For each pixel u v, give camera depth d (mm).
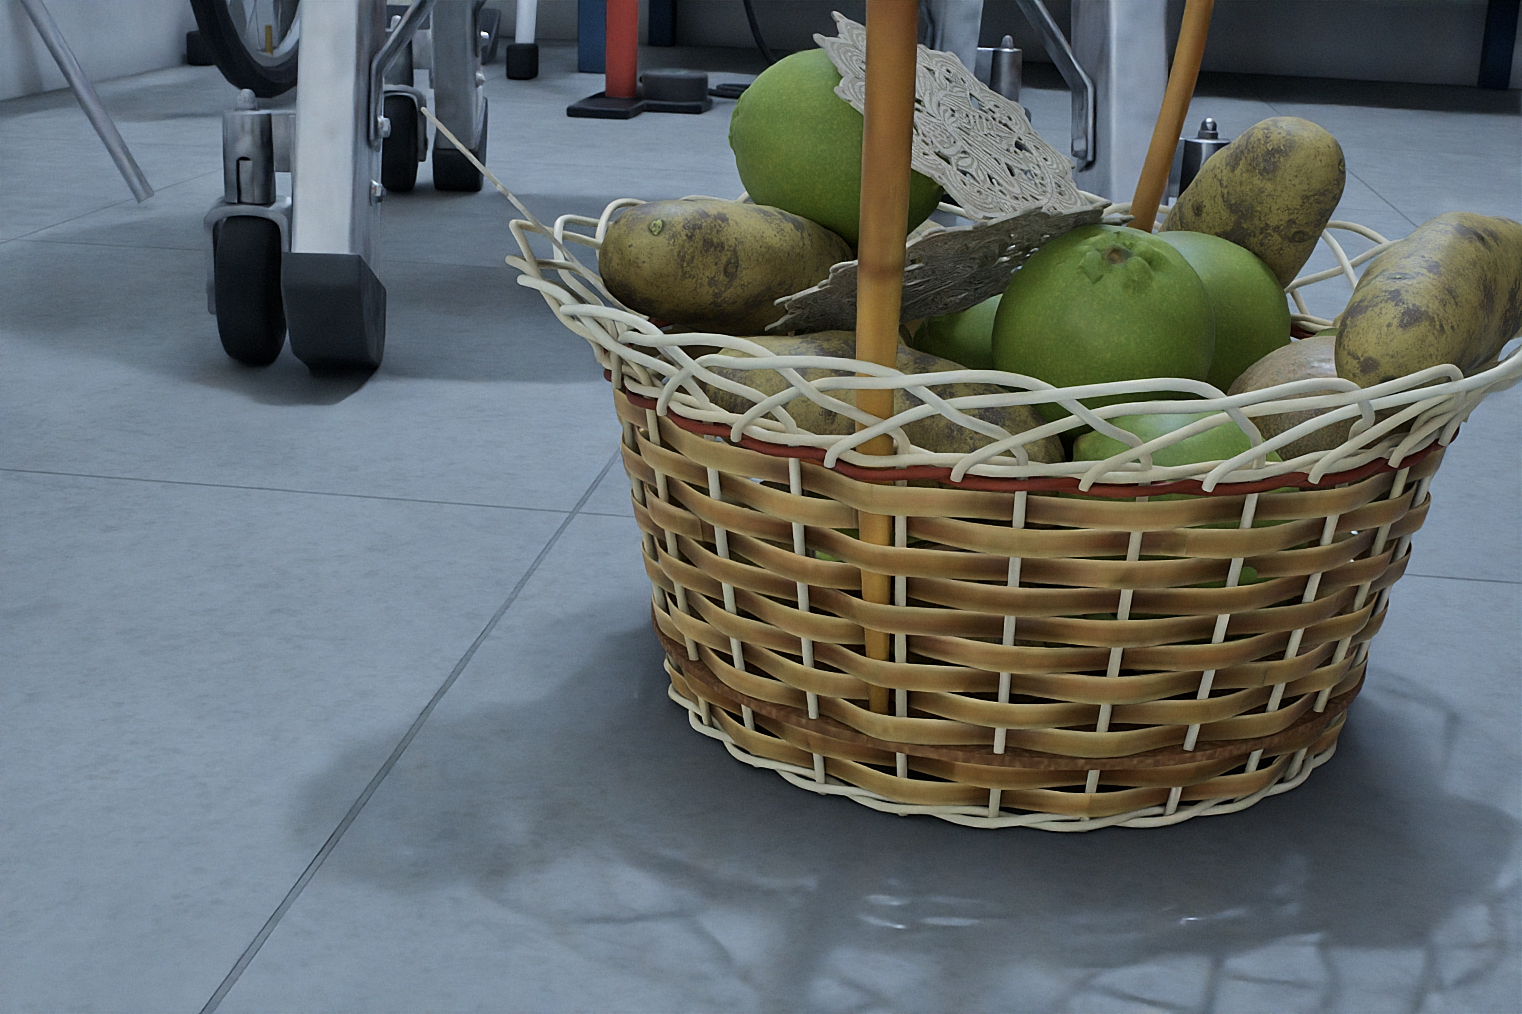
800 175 597
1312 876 507
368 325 949
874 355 464
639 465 561
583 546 741
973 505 482
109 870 487
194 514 760
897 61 419
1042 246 541
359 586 690
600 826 521
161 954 450
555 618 667
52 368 974
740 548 526
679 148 1889
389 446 861
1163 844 522
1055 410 532
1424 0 3008
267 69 2076
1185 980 456
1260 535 489
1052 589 488
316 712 584
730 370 532
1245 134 616
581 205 1530
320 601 674
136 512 760
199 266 1240
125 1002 430
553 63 2749
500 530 755
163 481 800
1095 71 981
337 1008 431
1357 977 459
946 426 513
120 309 1111
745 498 515
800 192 600
